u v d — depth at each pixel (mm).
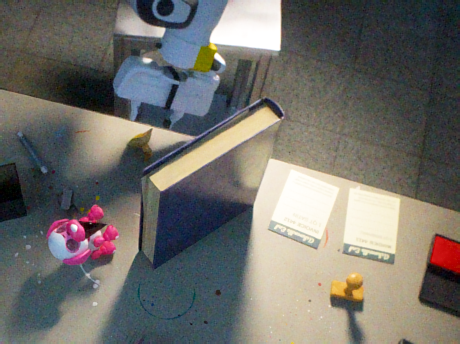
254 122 1193
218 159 1162
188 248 1437
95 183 1489
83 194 1481
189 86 1417
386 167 2555
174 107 1441
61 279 1416
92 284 1412
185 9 1269
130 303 1398
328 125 2617
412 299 1398
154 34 1688
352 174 2545
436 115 2635
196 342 1370
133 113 1445
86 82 2685
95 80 2688
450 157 2571
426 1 2834
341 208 1468
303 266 1423
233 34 1688
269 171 1498
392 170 2551
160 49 1364
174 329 1379
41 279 1416
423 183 2533
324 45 2747
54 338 1374
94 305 1397
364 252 1431
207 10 1291
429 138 2599
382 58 2727
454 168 2555
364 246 1435
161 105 1431
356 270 1420
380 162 2562
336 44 2749
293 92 2668
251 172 1304
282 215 1460
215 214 1373
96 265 1426
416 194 2517
